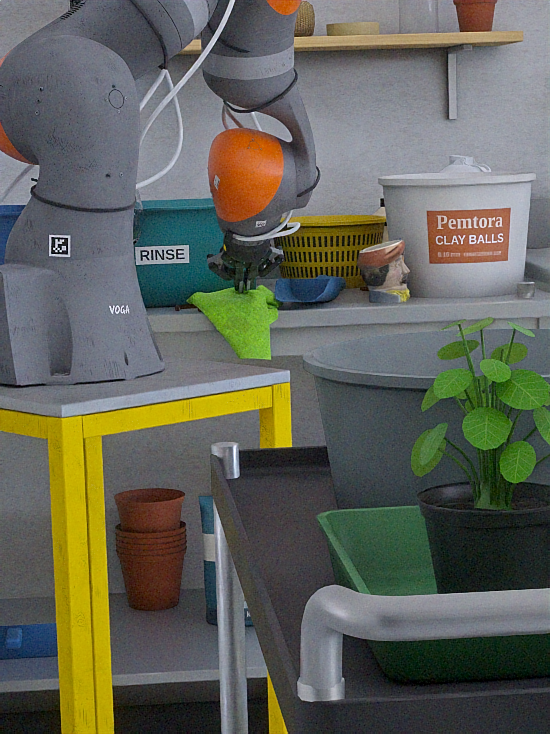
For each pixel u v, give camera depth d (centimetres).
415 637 90.9
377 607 90.9
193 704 378.6
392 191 320.4
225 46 267.9
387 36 346.2
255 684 381.0
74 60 236.8
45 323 239.6
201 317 305.5
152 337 250.9
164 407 232.5
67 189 237.9
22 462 370.5
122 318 242.9
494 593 91.6
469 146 370.6
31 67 238.1
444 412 138.3
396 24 366.1
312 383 373.9
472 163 354.8
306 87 366.1
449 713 97.4
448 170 352.0
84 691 227.5
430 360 165.2
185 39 252.9
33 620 351.4
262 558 138.3
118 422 227.9
